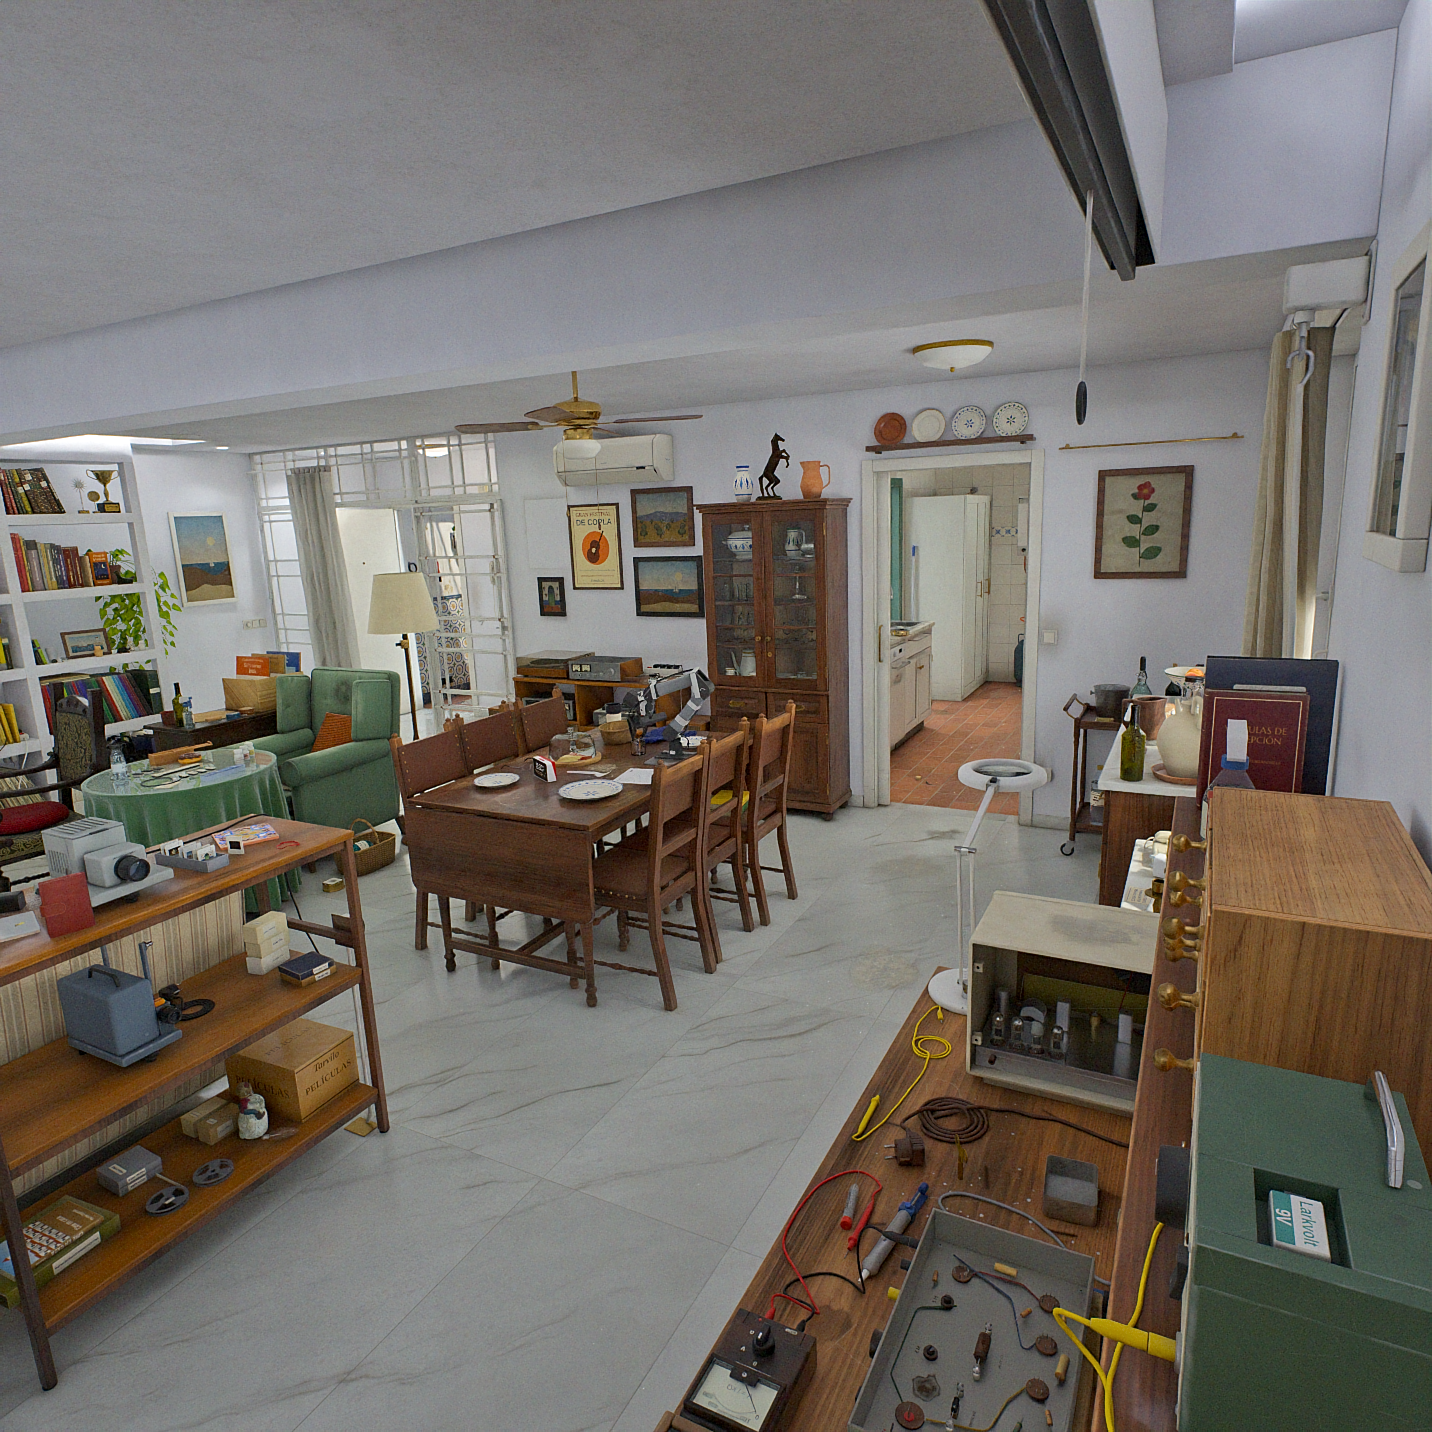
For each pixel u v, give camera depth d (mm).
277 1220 2537
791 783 5644
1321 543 2593
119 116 1351
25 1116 2112
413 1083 3137
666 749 4392
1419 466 968
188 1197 2406
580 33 1173
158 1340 2173
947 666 8888
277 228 1876
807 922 4244
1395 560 1007
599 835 3545
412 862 3787
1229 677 1570
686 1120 2887
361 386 2626
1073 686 5127
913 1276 1030
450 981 3830
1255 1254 488
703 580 6057
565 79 1293
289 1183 2680
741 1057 3210
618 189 1733
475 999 3676
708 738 3691
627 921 4059
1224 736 1561
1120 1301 629
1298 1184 543
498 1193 2605
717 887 4685
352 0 1079
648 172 1654
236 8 1086
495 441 6644
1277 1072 641
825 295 1913
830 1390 1050
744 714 5692
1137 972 1582
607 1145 2787
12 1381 2082
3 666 5791
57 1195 2436
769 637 5481
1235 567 4650
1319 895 753
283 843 2606
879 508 5478
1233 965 741
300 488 7513
